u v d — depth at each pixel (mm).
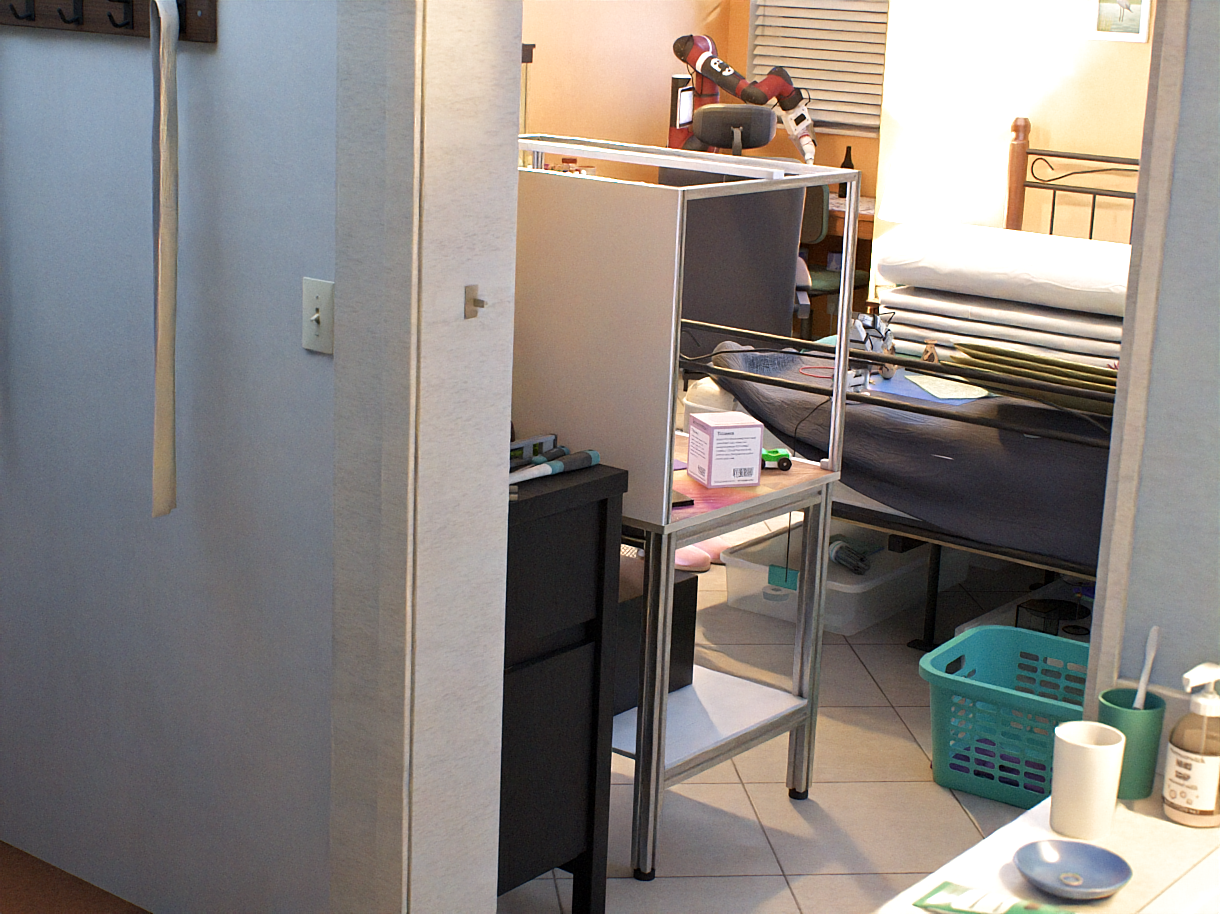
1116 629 2302
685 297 6566
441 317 2951
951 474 4871
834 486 5107
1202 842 2122
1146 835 2133
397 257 2907
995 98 6857
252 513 3347
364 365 3011
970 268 5557
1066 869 2033
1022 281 5464
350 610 3119
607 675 3620
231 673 3450
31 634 3796
